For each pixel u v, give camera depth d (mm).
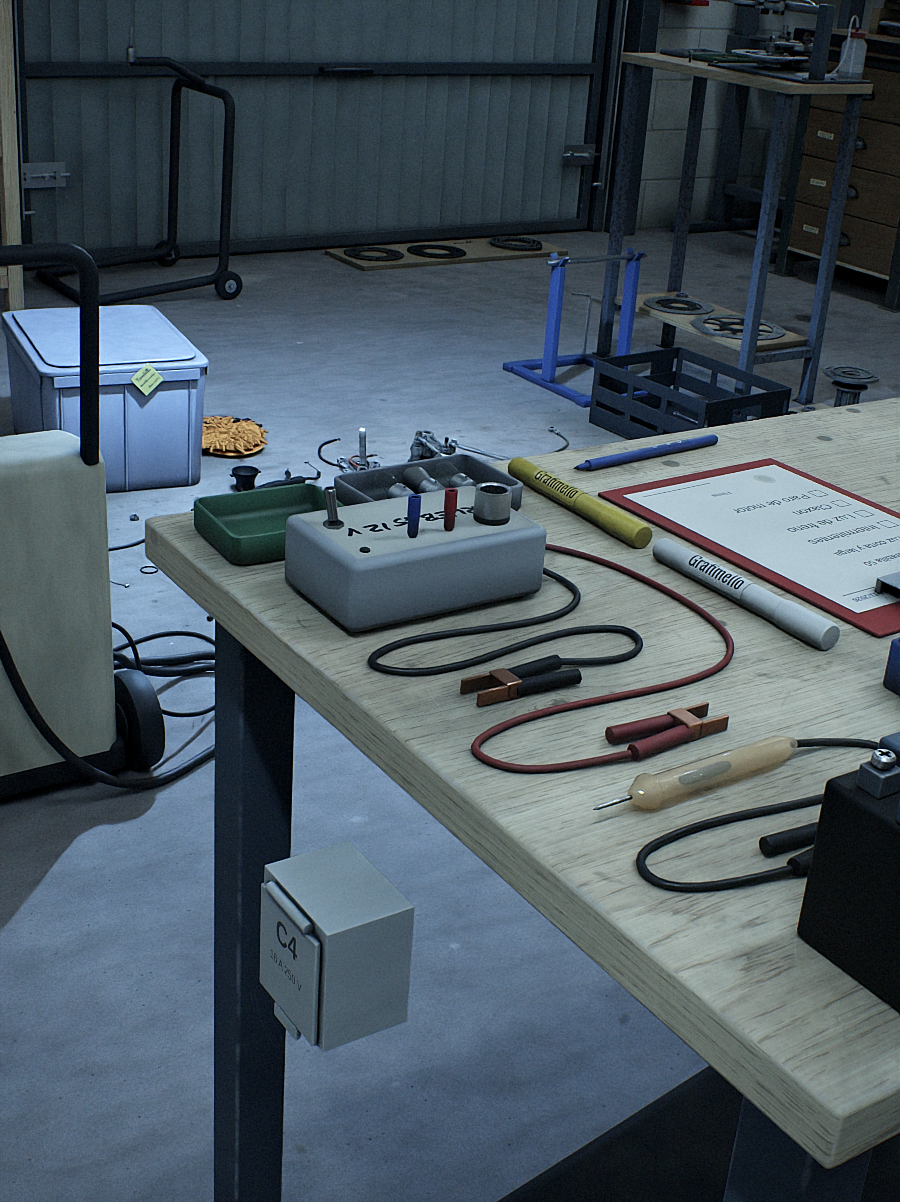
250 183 5476
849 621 900
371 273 5397
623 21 6015
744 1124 624
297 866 789
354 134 5625
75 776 2238
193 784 2302
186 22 5121
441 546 852
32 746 2181
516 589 890
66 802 2235
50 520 2079
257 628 863
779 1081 555
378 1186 1612
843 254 5551
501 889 2111
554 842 673
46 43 4901
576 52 6018
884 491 1115
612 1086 1772
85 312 1983
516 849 676
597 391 3966
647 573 950
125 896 2040
